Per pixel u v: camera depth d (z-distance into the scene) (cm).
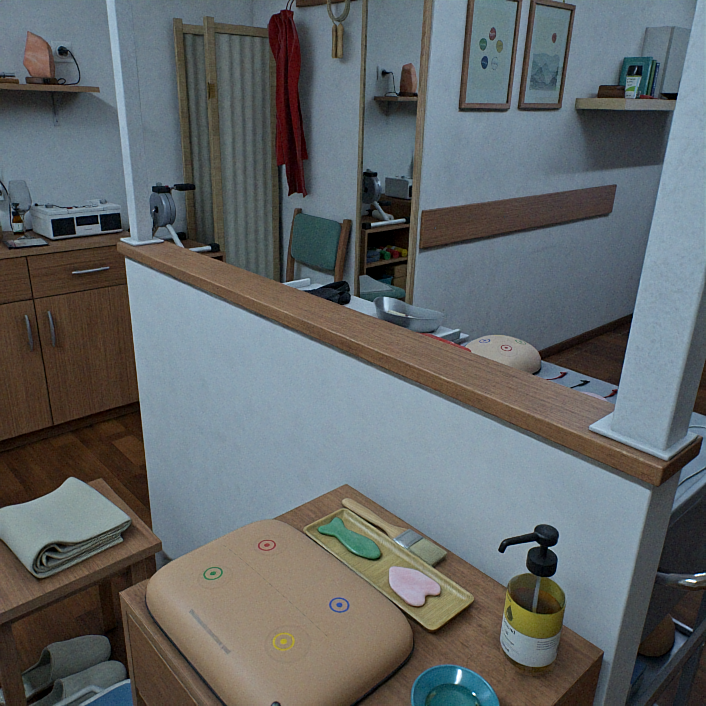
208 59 288.4
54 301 257.1
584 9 305.8
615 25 327.2
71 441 274.0
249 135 314.0
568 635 77.2
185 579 77.6
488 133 285.1
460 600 81.2
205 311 132.8
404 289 284.7
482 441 84.3
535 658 70.2
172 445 161.7
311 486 117.8
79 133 284.8
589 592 77.1
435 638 76.1
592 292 395.6
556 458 76.3
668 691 165.6
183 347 144.4
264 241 337.6
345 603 74.3
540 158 317.3
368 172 285.0
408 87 257.7
